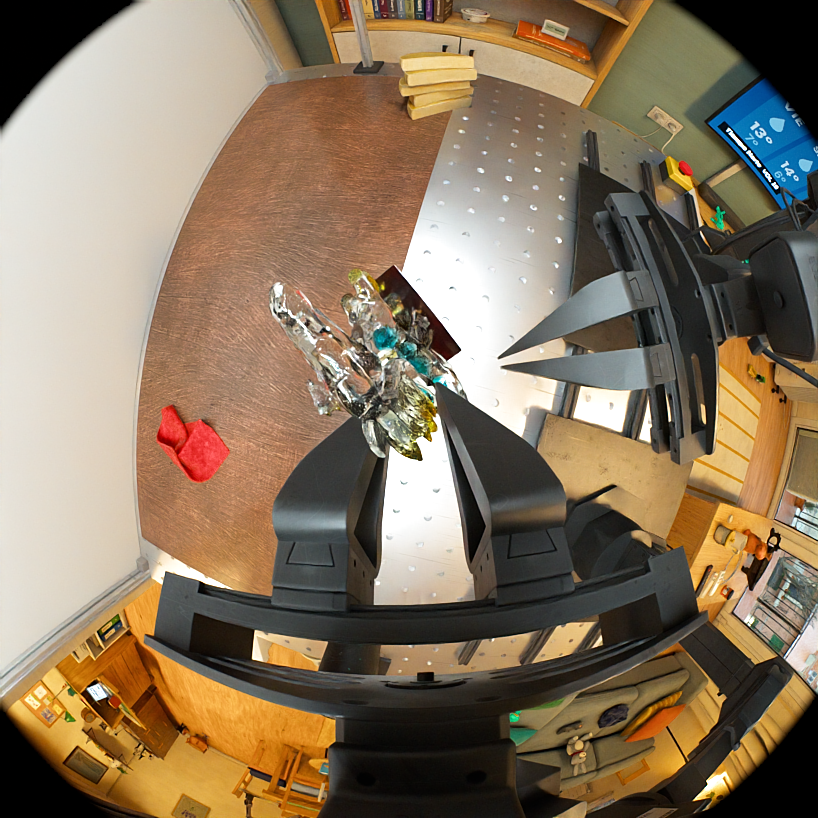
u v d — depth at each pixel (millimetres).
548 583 59
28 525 193
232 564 512
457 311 445
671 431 136
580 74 363
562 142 390
